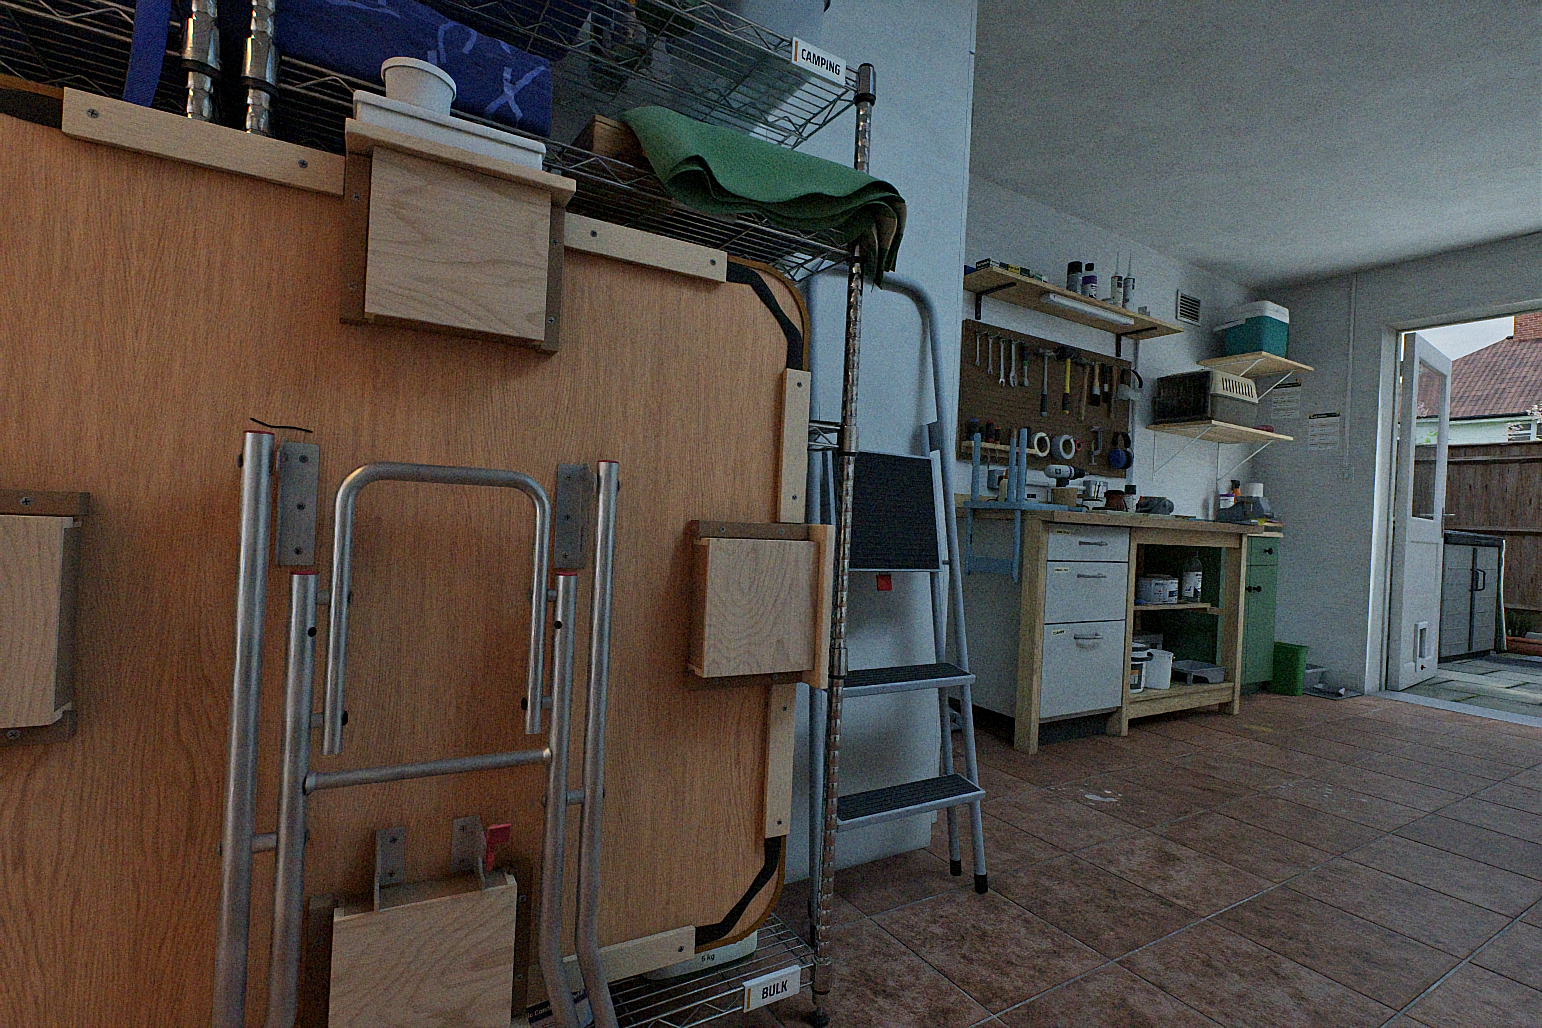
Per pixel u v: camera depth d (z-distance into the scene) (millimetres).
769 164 1054
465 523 808
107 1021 664
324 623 743
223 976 660
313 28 787
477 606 815
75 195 644
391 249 722
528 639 797
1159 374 3930
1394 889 1701
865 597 1679
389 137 708
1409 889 1704
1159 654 3093
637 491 906
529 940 824
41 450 636
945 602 1817
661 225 1155
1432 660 4521
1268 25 2153
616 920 901
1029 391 3342
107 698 660
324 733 700
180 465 684
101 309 654
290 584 685
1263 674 3785
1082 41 2264
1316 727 3175
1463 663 5225
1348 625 4017
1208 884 1679
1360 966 1381
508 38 1114
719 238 1200
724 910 975
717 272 941
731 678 946
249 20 737
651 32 1083
